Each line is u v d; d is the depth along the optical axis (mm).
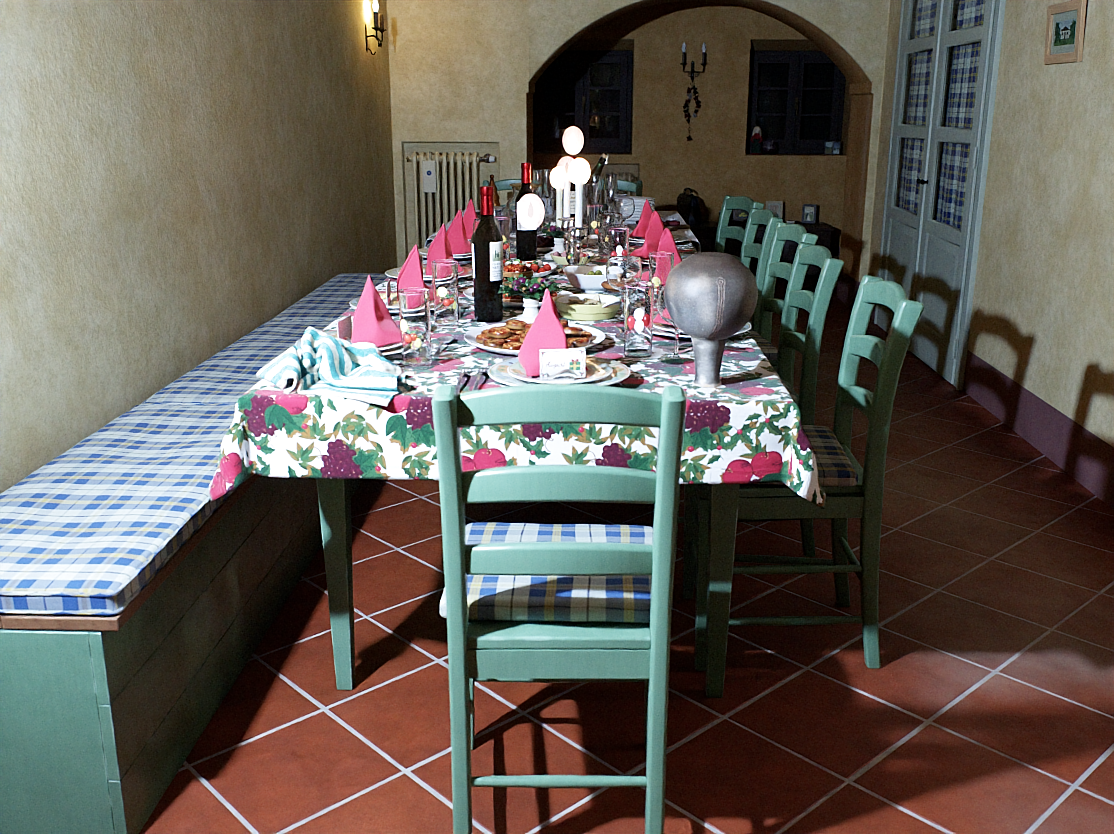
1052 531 3308
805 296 3103
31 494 2160
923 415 4540
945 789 2059
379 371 1944
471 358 2217
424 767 2122
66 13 2564
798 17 6377
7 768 1847
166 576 1961
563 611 1732
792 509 2384
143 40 2996
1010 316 4379
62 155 2553
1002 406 4453
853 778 2094
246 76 3869
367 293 2235
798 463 1896
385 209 6406
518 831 1936
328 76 5031
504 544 1648
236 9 3755
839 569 2430
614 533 2009
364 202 5832
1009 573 3010
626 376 1983
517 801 2019
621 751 2176
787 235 3678
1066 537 3262
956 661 2533
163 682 2027
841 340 5981
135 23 2944
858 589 2907
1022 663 2524
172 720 2072
